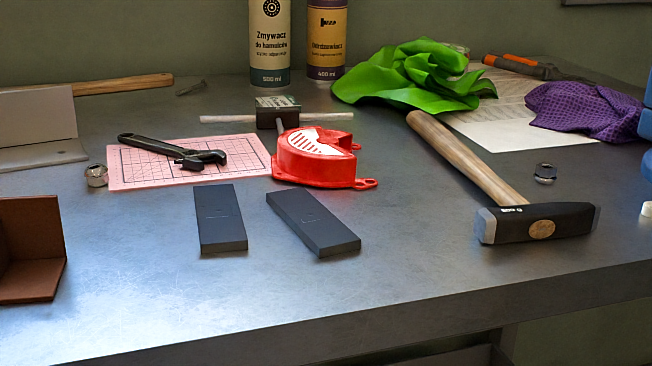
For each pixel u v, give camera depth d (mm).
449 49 917
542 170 684
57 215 504
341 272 519
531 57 1260
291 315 464
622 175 720
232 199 616
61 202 624
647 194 674
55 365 411
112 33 1014
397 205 635
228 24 1065
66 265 519
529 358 1637
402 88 934
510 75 1122
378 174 706
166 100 940
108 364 423
